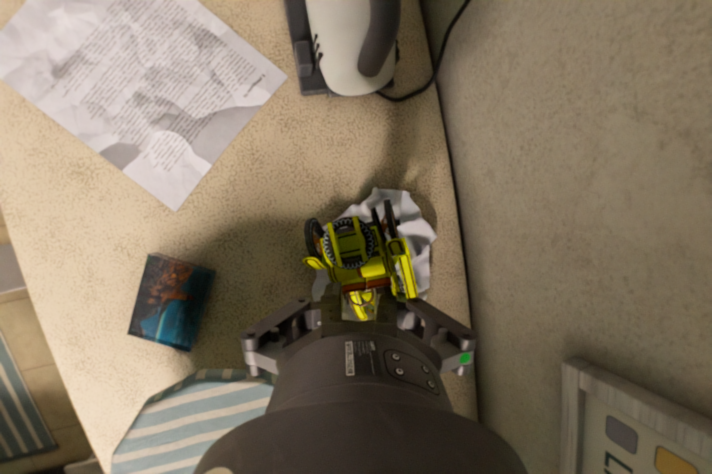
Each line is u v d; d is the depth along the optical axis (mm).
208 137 319
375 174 371
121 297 314
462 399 446
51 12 262
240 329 352
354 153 362
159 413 235
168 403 236
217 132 320
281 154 341
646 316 195
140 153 303
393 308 172
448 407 89
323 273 336
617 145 192
